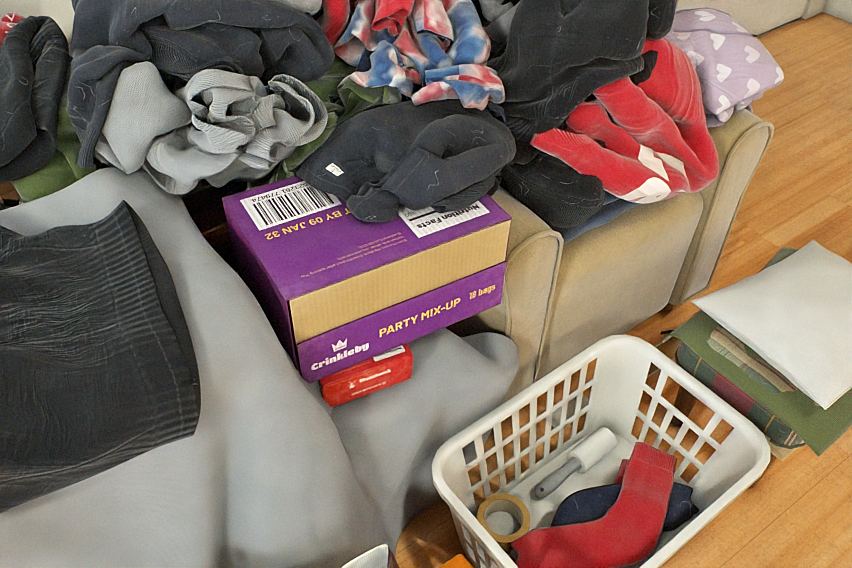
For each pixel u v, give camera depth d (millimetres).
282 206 1068
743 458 1336
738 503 1491
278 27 1094
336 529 1068
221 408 887
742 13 2821
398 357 1099
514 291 1269
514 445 1427
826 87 2692
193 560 996
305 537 1029
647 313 1735
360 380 1088
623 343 1473
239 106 982
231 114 987
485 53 1191
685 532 1170
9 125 1031
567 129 1237
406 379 1142
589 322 1567
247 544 1024
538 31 1166
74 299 865
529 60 1173
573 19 1152
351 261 983
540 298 1337
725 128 1463
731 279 1963
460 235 1028
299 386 950
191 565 1000
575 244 1420
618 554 1317
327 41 1139
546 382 1389
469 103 1136
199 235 987
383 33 1211
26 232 978
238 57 1079
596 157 1213
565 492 1507
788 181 2278
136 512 913
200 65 1052
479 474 1541
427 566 1399
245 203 1071
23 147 1035
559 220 1270
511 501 1439
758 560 1405
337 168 1069
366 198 1025
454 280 1079
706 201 1555
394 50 1126
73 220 982
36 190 1055
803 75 2757
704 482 1445
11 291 865
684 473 1541
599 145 1217
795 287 1373
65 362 795
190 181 981
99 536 902
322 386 1060
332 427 1011
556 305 1429
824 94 2656
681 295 1750
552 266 1297
